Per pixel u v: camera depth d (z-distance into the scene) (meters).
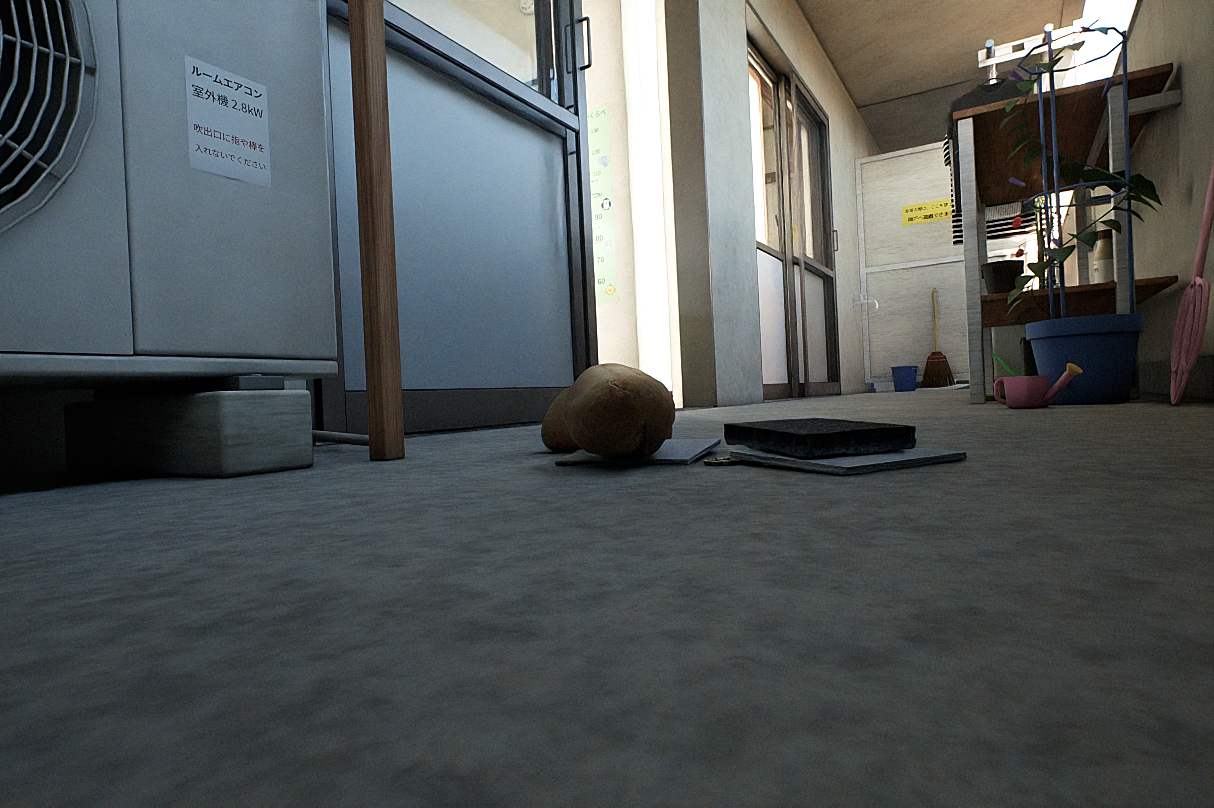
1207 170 1.371
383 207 0.793
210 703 0.144
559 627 0.182
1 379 0.572
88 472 0.798
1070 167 1.559
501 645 0.170
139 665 0.168
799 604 0.192
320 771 0.115
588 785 0.107
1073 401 1.423
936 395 3.150
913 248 5.472
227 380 0.688
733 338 2.995
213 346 0.677
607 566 0.245
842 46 4.769
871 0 4.216
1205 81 1.358
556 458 0.708
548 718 0.130
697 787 0.105
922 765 0.108
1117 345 1.376
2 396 0.816
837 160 5.058
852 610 0.184
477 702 0.138
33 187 0.550
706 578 0.223
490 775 0.111
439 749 0.120
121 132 0.613
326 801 0.106
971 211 1.754
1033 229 3.503
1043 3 4.341
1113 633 0.159
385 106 0.801
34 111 0.705
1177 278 1.549
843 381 4.938
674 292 2.888
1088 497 0.338
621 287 3.099
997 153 2.041
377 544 0.304
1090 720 0.120
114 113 0.609
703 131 2.788
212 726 0.133
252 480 0.624
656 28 2.898
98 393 0.828
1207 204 1.165
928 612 0.180
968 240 1.759
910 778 0.105
